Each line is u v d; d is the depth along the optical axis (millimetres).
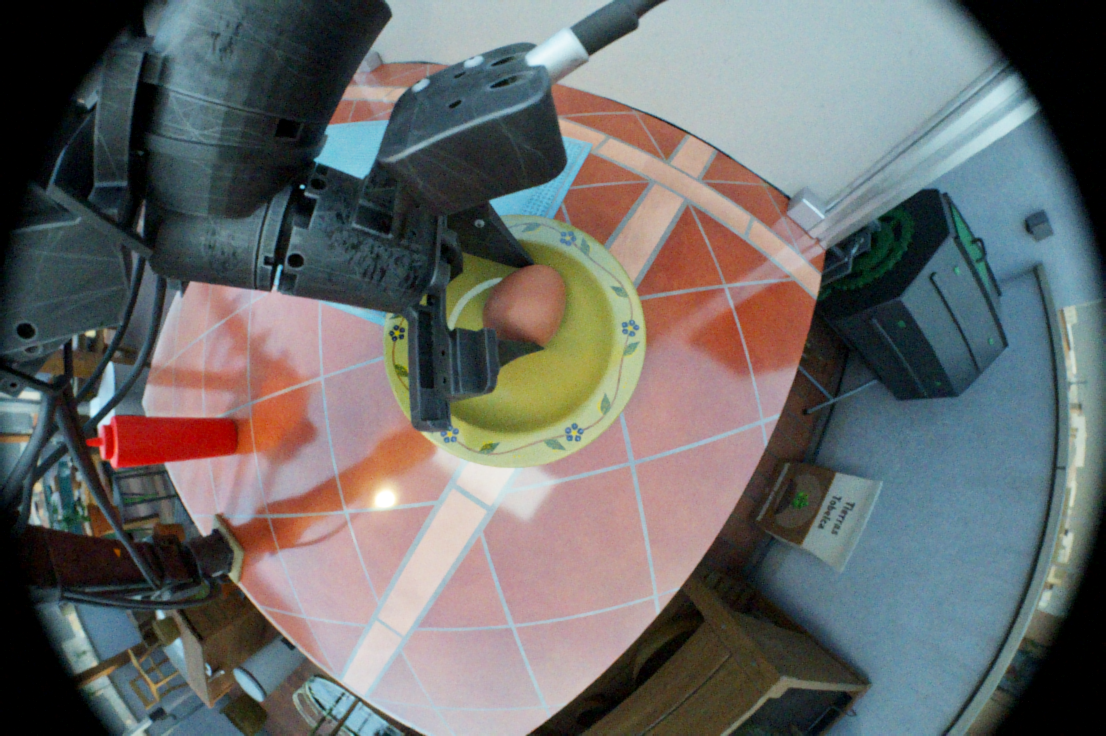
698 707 333
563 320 231
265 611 211
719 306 244
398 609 218
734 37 123
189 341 248
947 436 406
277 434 234
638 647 797
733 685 320
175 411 237
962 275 232
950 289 269
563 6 156
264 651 762
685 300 244
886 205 143
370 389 238
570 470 231
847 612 464
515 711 204
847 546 555
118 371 379
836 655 379
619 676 782
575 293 223
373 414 236
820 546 642
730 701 294
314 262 71
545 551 225
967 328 264
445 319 114
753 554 1022
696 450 232
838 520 630
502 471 231
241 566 214
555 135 51
